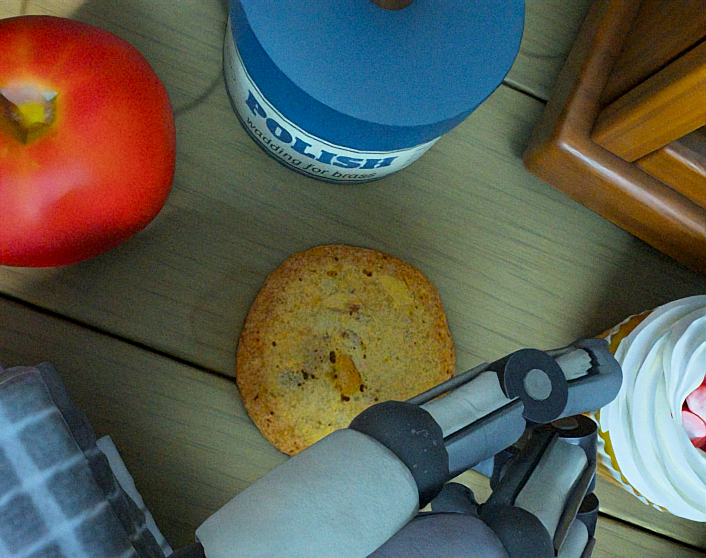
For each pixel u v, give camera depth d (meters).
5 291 0.207
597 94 0.229
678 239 0.239
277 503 0.106
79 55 0.168
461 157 0.251
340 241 0.234
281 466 0.115
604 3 0.246
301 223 0.232
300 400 0.215
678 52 0.193
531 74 0.264
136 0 0.231
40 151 0.163
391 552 0.106
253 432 0.217
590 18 0.253
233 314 0.221
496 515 0.120
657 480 0.208
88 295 0.212
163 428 0.211
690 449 0.205
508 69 0.196
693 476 0.203
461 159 0.251
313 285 0.222
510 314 0.245
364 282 0.226
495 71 0.194
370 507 0.108
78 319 0.211
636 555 0.242
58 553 0.143
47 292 0.209
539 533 0.117
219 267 0.223
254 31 0.179
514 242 0.250
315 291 0.222
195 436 0.212
